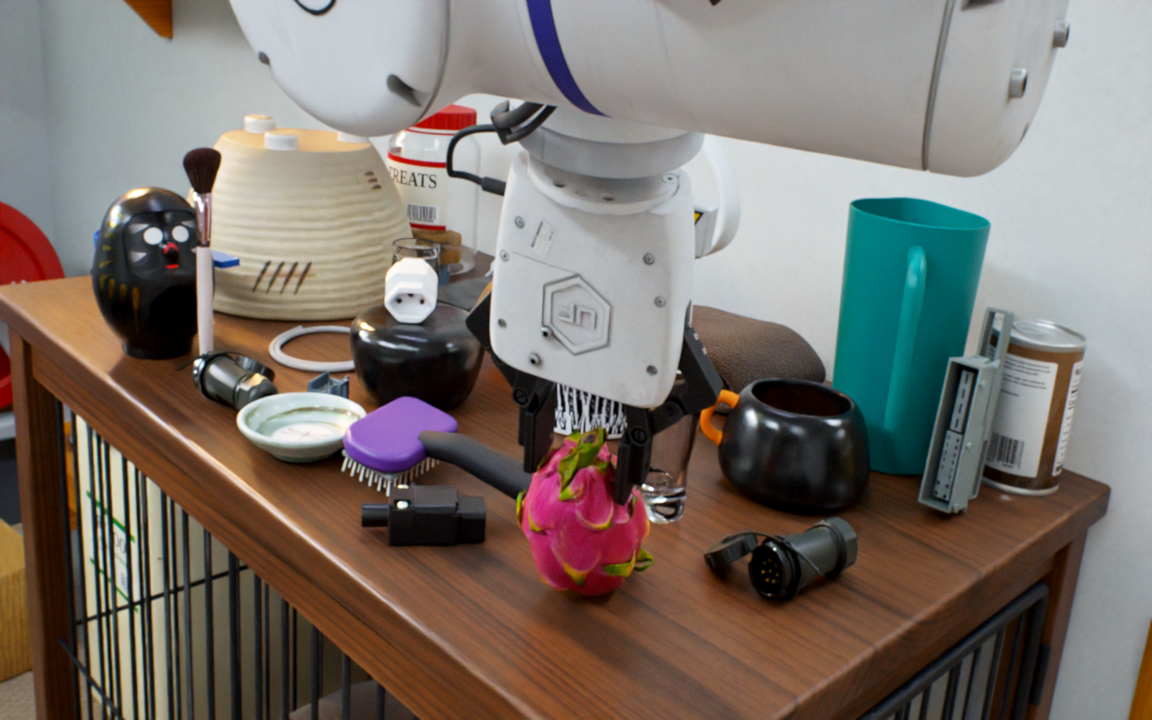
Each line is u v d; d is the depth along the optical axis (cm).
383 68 31.9
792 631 64.5
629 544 62.5
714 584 68.8
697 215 57.9
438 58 31.3
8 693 171.8
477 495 77.5
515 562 69.1
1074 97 89.7
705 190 119.0
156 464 91.7
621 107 31.3
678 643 62.2
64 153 257.0
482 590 65.7
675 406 56.5
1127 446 90.4
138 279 92.4
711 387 55.4
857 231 85.2
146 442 92.7
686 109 29.7
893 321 84.0
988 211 96.3
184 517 91.1
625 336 53.1
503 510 75.7
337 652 165.3
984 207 96.5
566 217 51.1
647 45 28.3
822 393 85.2
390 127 33.4
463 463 75.7
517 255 53.3
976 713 103.8
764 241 114.3
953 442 80.1
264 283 108.9
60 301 109.6
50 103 259.2
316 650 77.5
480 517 70.4
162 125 216.2
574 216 50.9
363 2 31.3
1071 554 90.1
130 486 142.8
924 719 77.6
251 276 108.9
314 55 33.4
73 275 263.7
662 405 56.8
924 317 83.3
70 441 206.2
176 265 94.0
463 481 79.4
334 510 73.4
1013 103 26.3
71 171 255.3
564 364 55.3
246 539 81.1
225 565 147.4
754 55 26.7
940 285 82.6
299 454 77.9
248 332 106.0
